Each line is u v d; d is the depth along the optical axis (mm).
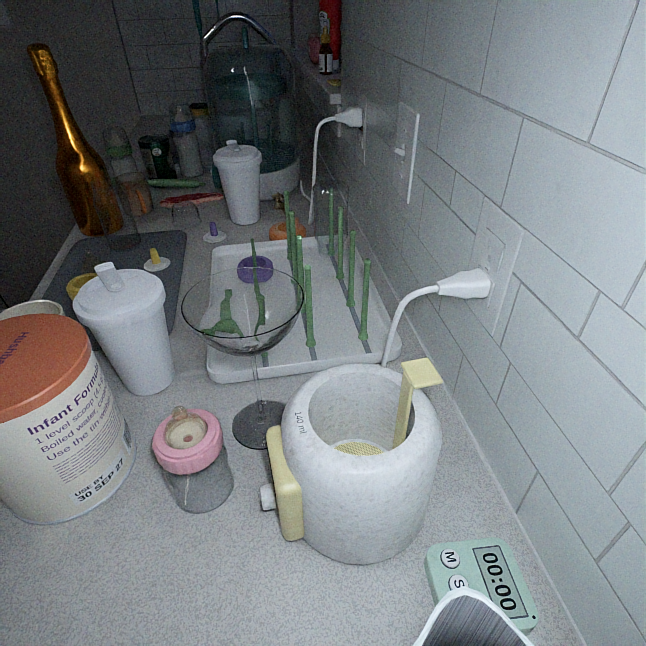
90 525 417
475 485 443
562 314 315
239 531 410
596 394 291
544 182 317
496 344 412
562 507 343
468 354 473
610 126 254
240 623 352
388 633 345
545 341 338
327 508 330
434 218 519
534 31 308
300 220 931
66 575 383
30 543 405
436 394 539
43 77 730
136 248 834
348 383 391
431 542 399
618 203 255
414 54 519
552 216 313
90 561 391
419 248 579
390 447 423
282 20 1576
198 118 1625
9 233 1881
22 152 1699
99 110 1656
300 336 623
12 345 381
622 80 243
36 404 338
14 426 337
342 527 339
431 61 476
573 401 315
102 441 410
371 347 602
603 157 262
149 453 480
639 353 253
